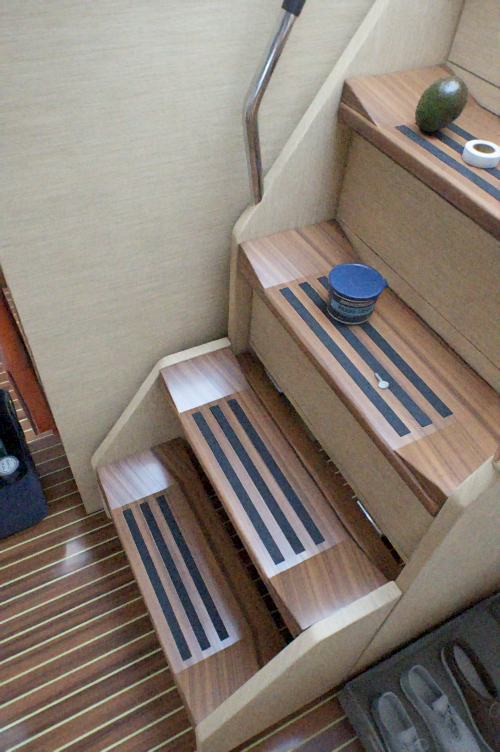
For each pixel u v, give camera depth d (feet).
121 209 3.476
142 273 3.898
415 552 2.986
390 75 3.406
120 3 2.703
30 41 2.637
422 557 2.938
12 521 5.307
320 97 3.379
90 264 3.648
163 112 3.175
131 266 3.813
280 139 3.669
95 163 3.195
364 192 3.686
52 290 3.649
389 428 2.976
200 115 3.292
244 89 3.309
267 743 4.479
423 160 2.947
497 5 3.145
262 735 4.513
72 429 4.688
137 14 2.770
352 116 3.325
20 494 5.073
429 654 4.976
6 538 5.489
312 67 3.418
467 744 4.397
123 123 3.112
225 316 4.609
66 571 5.306
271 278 3.734
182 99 3.175
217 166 3.586
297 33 3.224
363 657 4.248
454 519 2.576
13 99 2.773
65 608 5.082
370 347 3.377
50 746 4.385
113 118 3.067
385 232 3.624
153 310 4.187
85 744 4.407
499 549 3.719
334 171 3.772
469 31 3.355
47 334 3.877
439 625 5.167
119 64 2.891
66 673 4.731
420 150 3.013
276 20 3.115
